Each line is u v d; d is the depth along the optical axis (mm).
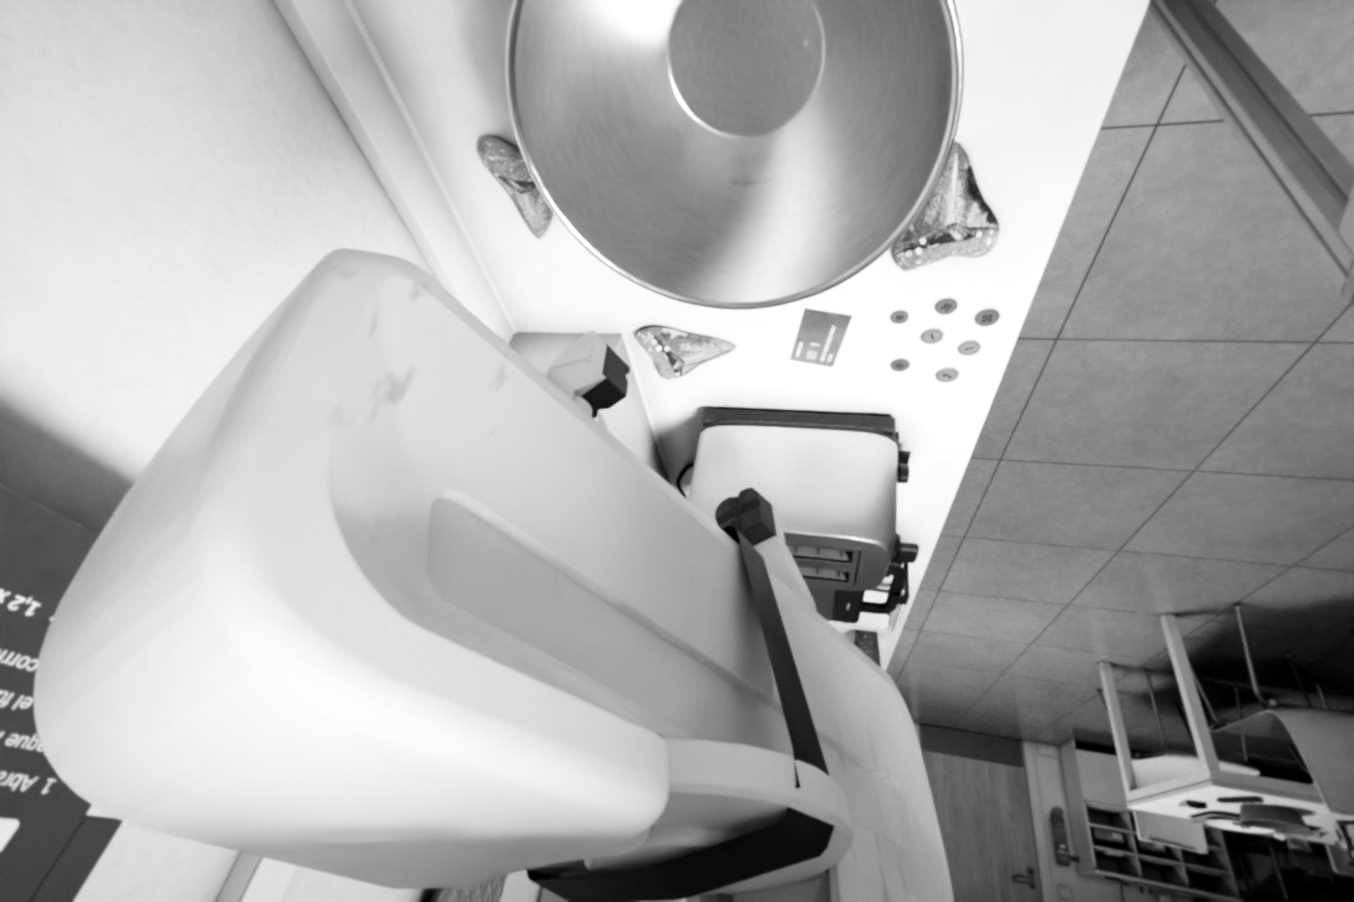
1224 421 1816
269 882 466
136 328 376
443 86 541
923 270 599
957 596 3120
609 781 65
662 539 118
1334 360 1575
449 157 599
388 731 53
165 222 389
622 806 67
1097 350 1695
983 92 462
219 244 424
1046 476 2189
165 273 391
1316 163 583
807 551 754
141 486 71
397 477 73
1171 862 4231
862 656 177
